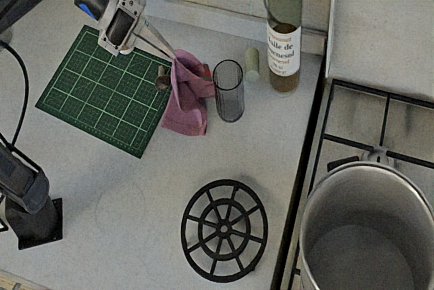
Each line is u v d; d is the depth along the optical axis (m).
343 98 1.295
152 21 1.421
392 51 1.148
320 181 0.963
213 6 1.354
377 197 1.022
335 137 1.203
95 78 1.354
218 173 1.205
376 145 1.221
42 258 1.159
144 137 1.264
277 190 1.173
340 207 1.054
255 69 1.280
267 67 1.319
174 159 1.232
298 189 1.278
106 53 1.386
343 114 1.276
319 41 1.287
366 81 1.262
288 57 1.191
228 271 1.105
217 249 1.108
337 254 1.079
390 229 1.061
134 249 1.147
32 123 1.317
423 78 1.168
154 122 1.279
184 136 1.257
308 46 1.310
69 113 1.315
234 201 1.151
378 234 1.088
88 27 1.431
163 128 1.272
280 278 1.225
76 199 1.213
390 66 1.177
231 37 1.371
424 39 1.099
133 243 1.153
